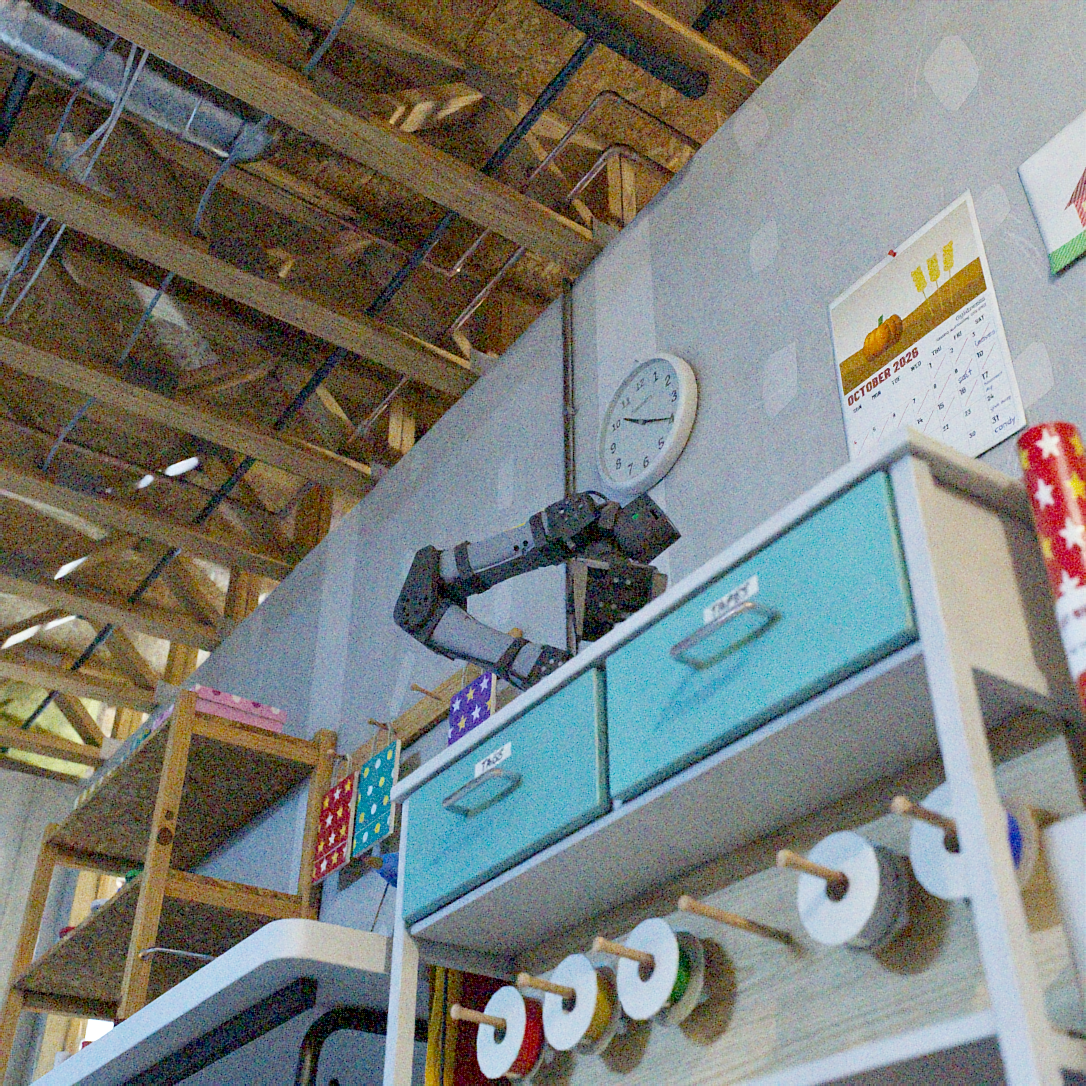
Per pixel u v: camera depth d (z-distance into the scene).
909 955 1.108
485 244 3.354
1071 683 1.075
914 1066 0.919
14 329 3.136
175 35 2.479
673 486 2.353
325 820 2.972
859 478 1.108
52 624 4.523
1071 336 1.710
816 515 1.140
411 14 2.844
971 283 1.890
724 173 2.559
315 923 1.597
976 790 0.919
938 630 0.992
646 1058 1.334
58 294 3.298
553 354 2.919
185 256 2.909
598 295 2.831
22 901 4.660
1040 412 1.710
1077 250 1.740
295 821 3.265
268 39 2.626
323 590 3.620
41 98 2.851
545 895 1.423
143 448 4.007
